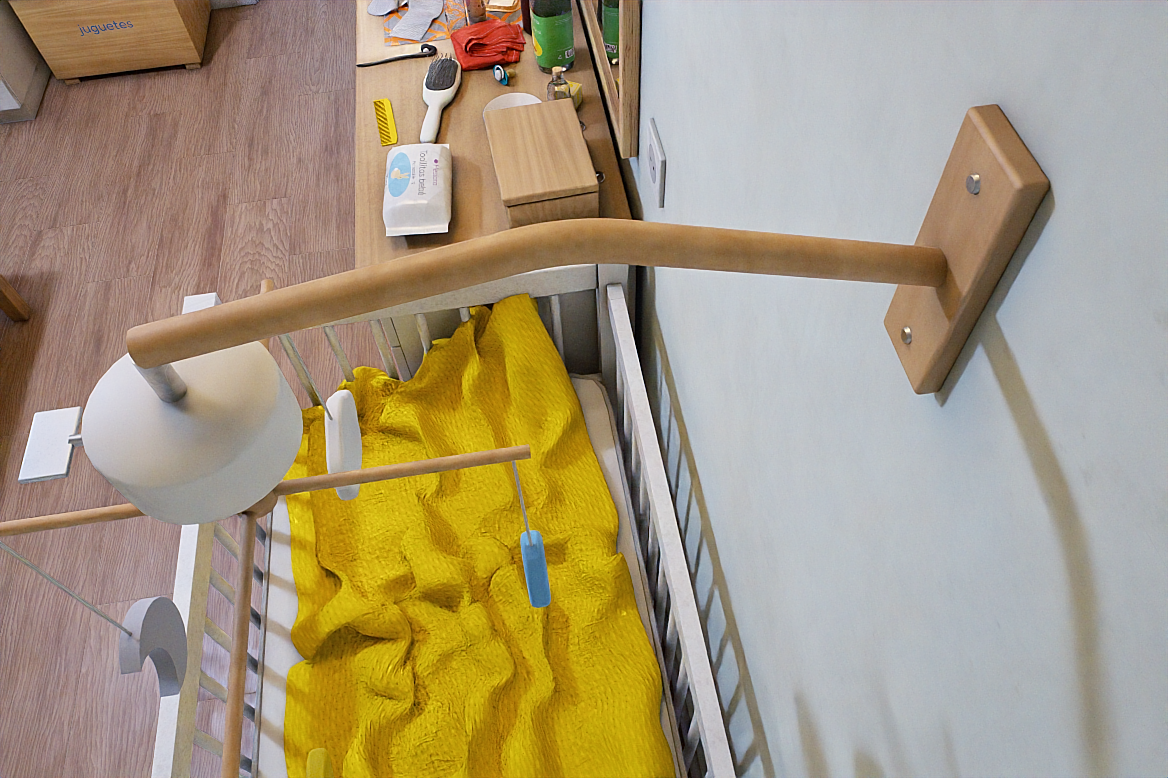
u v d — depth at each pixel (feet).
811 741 2.545
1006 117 1.113
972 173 1.138
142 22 9.334
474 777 3.524
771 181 2.150
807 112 1.830
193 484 1.182
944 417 1.410
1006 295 1.176
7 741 5.723
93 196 8.741
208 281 8.026
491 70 5.165
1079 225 1.001
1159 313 0.894
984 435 1.289
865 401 1.742
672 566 3.433
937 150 1.305
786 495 2.433
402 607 4.036
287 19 10.428
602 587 3.968
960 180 1.170
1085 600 1.095
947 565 1.477
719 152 2.624
